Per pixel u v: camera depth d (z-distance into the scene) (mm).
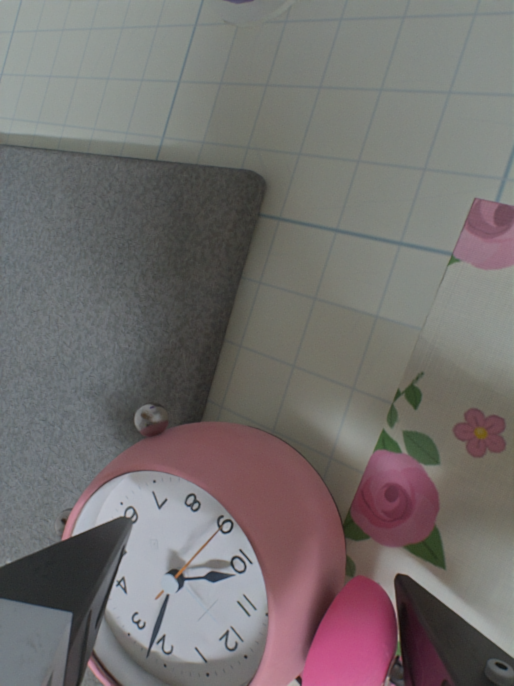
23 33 339
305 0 226
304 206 216
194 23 260
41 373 273
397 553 182
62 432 260
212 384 231
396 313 191
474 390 175
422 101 194
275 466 171
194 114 253
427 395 182
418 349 186
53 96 315
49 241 281
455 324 180
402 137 197
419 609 151
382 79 204
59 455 260
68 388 261
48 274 279
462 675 125
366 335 196
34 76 327
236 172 220
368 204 201
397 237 194
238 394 224
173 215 236
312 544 162
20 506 271
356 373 197
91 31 302
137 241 246
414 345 187
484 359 174
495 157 179
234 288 225
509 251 173
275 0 230
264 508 157
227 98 243
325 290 207
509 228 174
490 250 176
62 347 267
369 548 187
